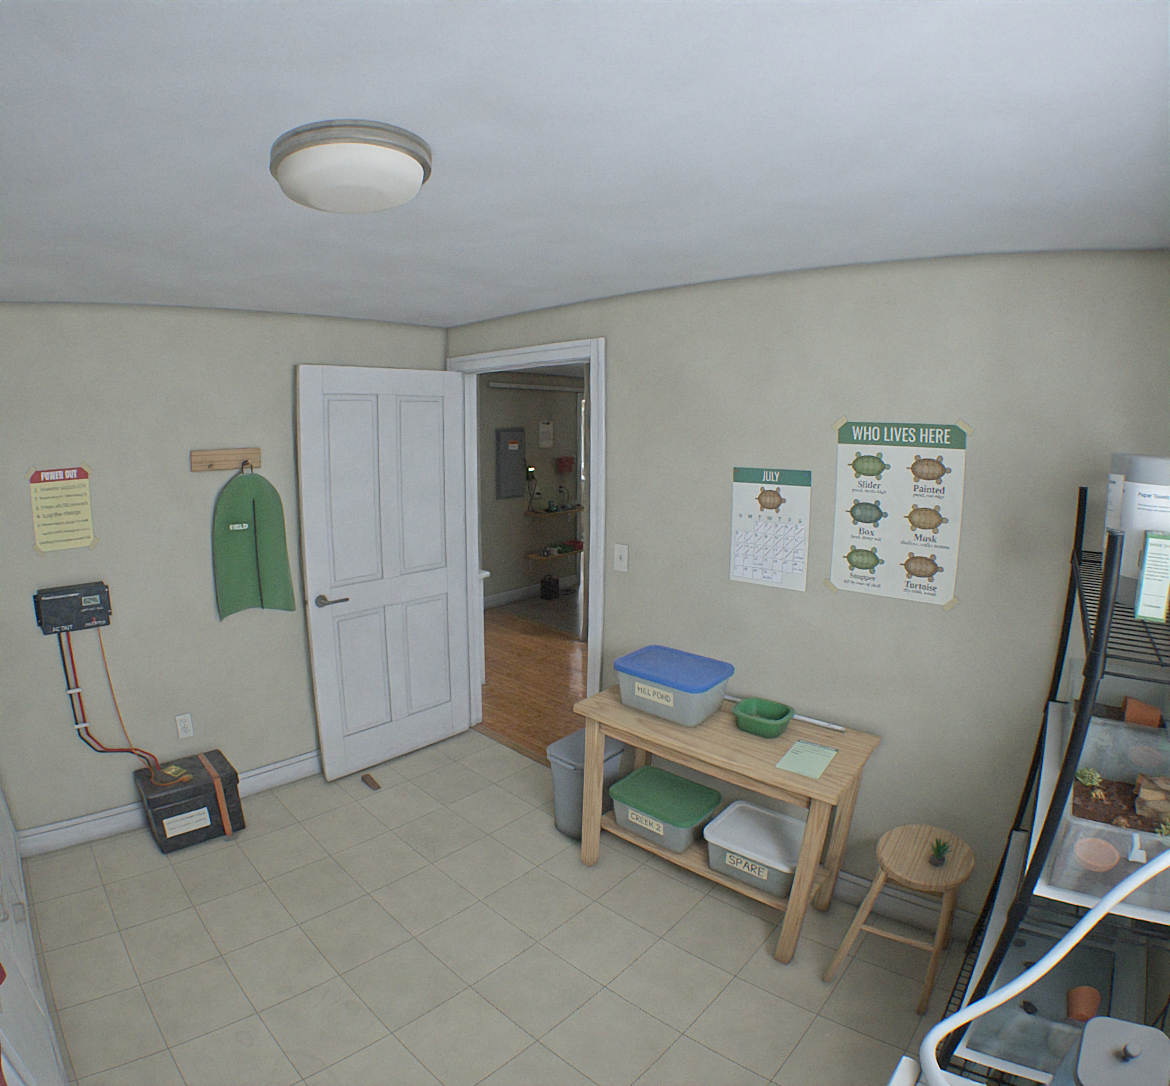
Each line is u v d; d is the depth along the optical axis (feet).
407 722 10.489
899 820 5.878
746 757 5.856
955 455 5.351
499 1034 4.797
